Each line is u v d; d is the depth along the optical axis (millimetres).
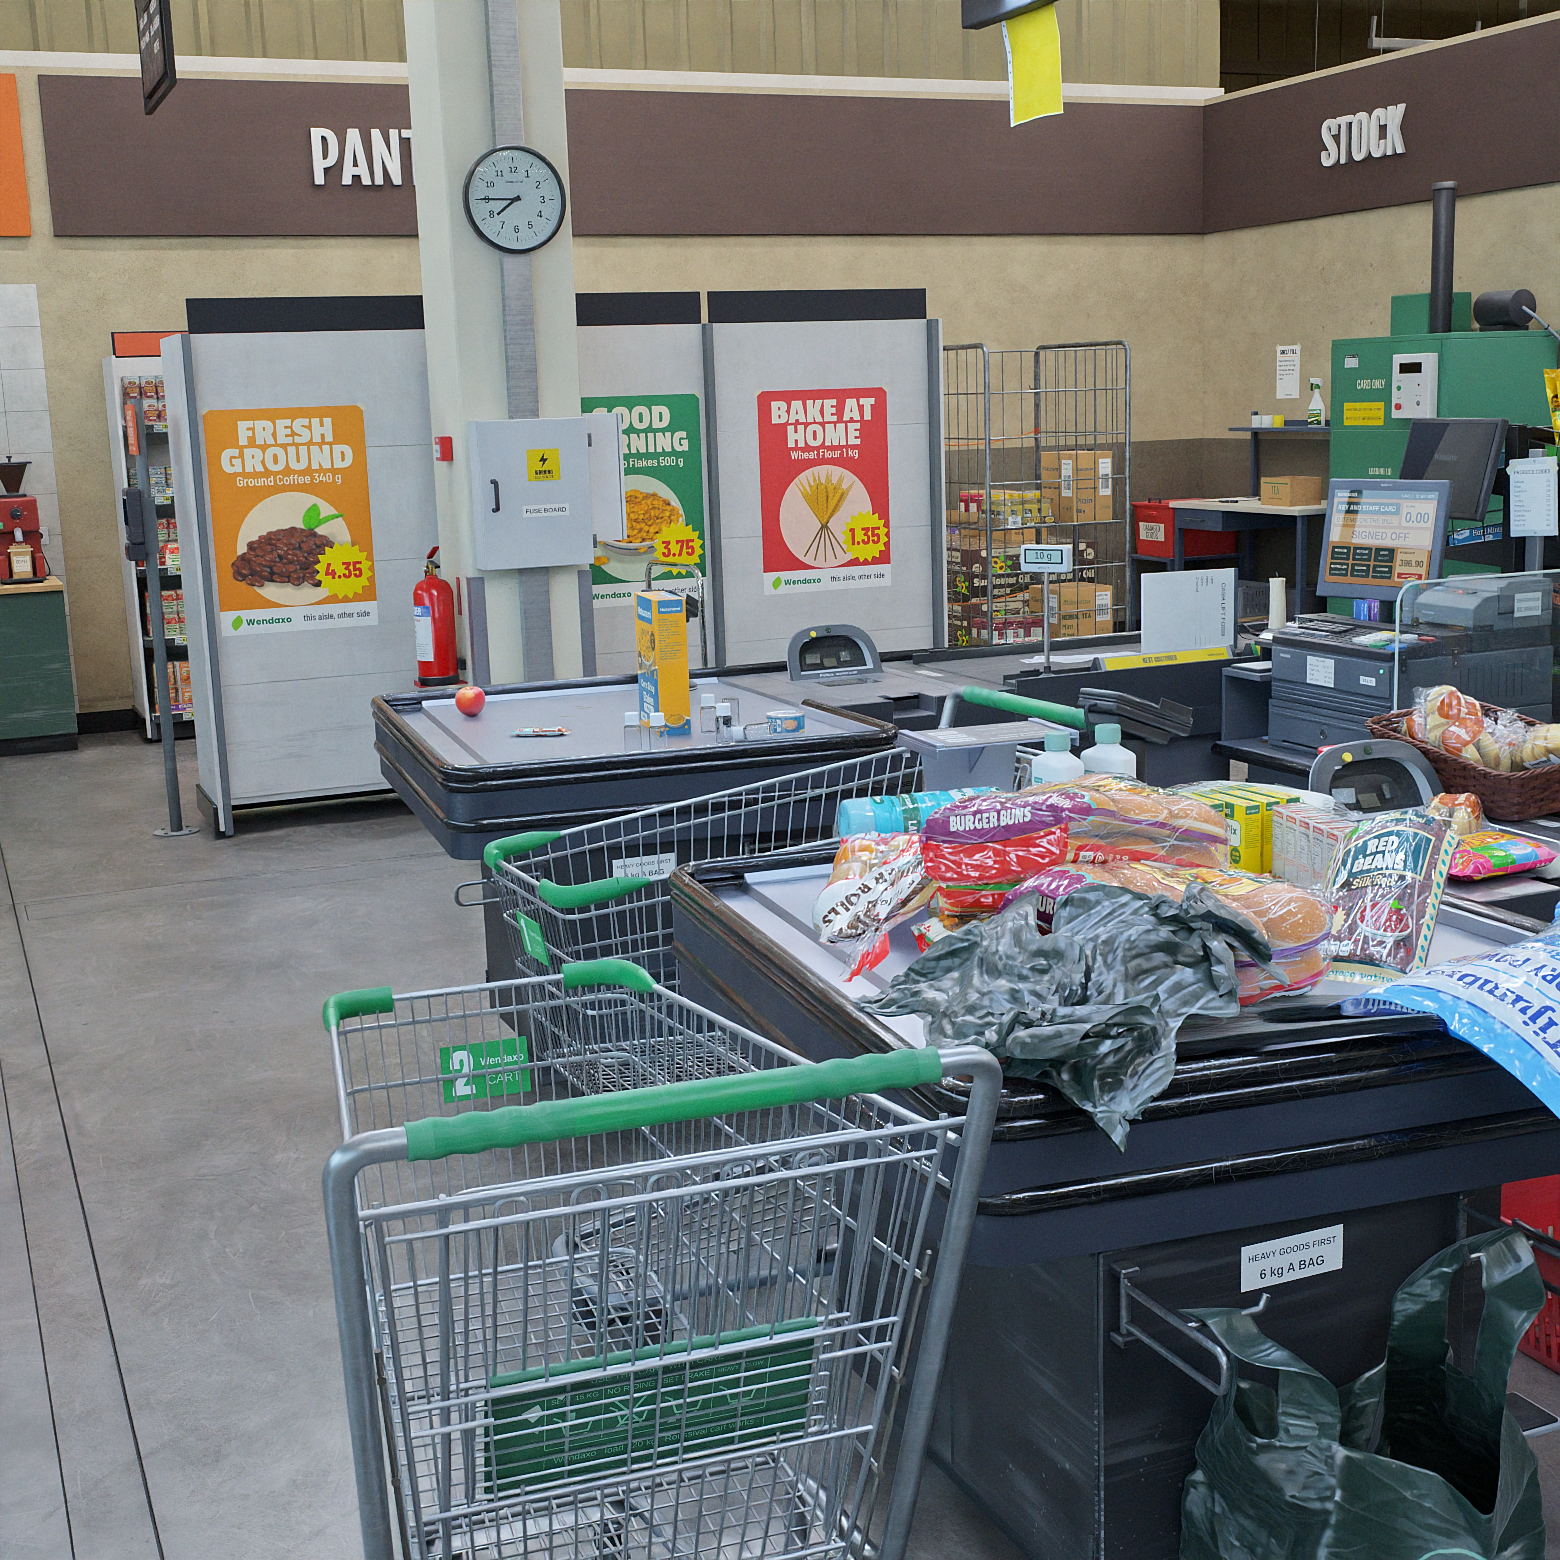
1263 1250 2099
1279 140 11364
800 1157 1711
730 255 11000
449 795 3826
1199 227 12107
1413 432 5060
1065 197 11718
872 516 8360
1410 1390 2159
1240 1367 2113
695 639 8138
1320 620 4859
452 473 7261
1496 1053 1994
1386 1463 1934
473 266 7008
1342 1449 1925
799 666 4970
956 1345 2709
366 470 7507
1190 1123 2012
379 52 10157
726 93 10813
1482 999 2025
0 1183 4174
